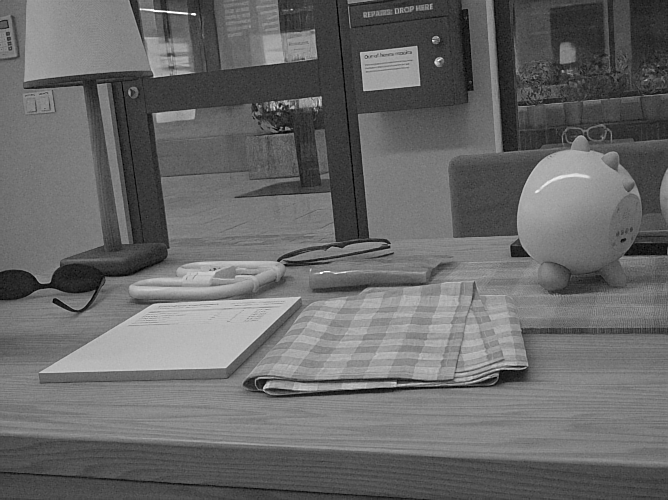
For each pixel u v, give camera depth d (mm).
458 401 546
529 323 685
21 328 856
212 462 522
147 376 650
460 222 1460
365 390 582
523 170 1420
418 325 688
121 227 3782
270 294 896
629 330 648
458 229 1464
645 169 1377
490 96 3164
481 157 1437
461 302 735
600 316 685
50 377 667
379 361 612
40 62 1028
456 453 471
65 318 880
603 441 467
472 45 3150
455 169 1446
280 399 581
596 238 739
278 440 512
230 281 904
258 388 597
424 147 3279
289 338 670
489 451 468
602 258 753
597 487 448
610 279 765
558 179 746
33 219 3924
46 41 1023
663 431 472
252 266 986
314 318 715
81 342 780
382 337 670
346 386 580
